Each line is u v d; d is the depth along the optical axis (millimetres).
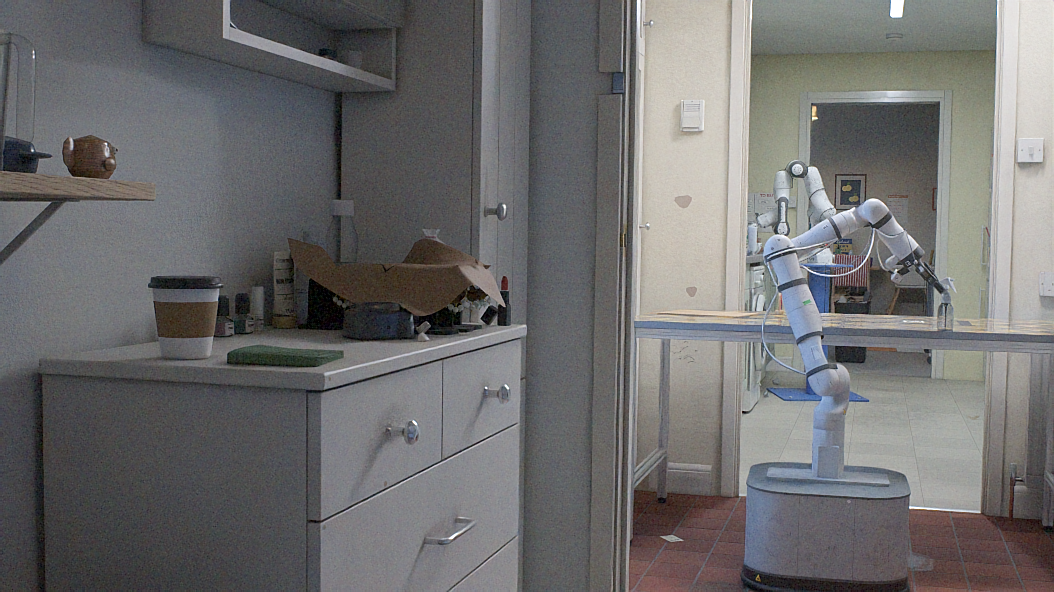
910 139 12512
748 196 8933
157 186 1678
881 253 12656
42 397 1455
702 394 4595
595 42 2411
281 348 1474
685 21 4541
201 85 1779
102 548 1417
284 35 1998
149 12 1623
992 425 4281
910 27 7592
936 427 6358
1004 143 4221
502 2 2228
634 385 3804
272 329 1889
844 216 3569
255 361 1381
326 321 1924
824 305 7373
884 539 3241
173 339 1417
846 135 12698
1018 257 4241
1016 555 3761
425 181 2168
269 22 1947
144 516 1397
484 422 1886
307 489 1336
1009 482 4225
